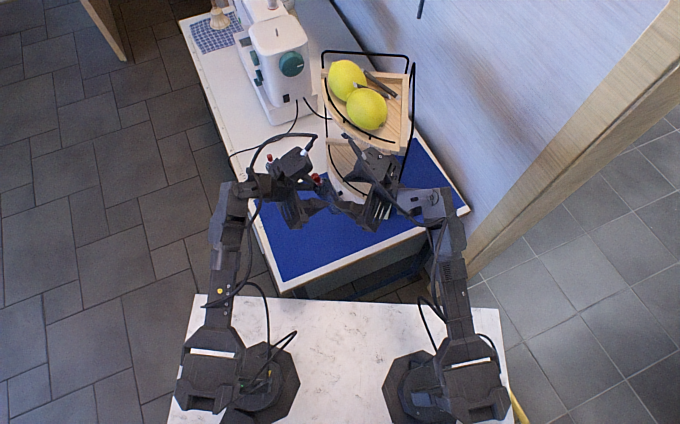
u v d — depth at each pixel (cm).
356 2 130.8
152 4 268.5
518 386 154.4
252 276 177.6
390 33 116.1
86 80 236.5
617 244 180.9
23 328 168.9
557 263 177.3
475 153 97.5
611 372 156.0
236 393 60.1
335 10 146.4
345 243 102.8
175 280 177.4
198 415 96.3
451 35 88.3
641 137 208.5
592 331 163.4
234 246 62.0
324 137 119.1
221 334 60.4
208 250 183.8
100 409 153.8
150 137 215.4
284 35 98.2
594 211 188.9
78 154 211.1
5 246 187.0
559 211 189.3
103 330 167.8
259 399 90.3
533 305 168.8
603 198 192.1
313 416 95.7
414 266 157.6
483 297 170.9
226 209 61.3
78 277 179.2
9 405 155.2
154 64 241.6
